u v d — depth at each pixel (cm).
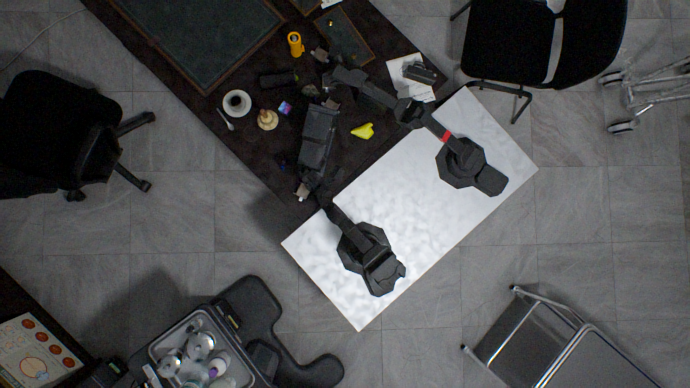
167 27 180.4
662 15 276.6
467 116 186.3
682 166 270.0
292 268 251.6
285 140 181.5
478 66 217.6
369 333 251.5
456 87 265.1
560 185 264.5
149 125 252.7
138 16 180.0
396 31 187.7
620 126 259.7
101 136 200.7
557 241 261.9
